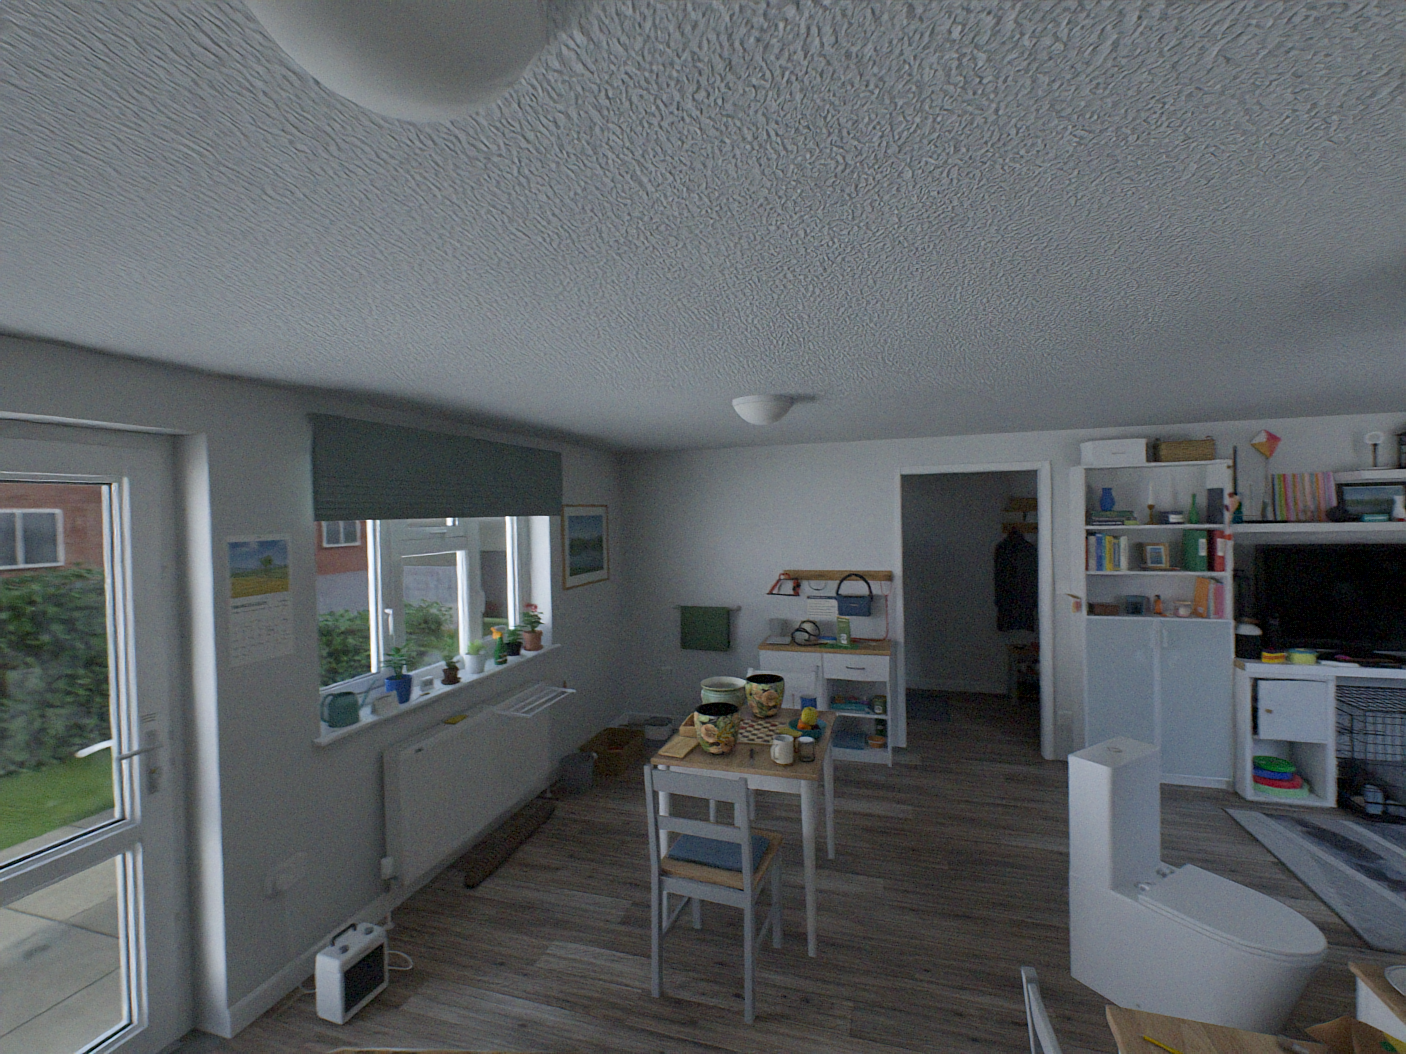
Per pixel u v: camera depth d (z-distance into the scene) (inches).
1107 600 165.59
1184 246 48.72
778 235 45.17
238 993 86.21
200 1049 82.95
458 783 121.74
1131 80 29.41
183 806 85.73
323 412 100.45
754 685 121.39
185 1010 85.55
